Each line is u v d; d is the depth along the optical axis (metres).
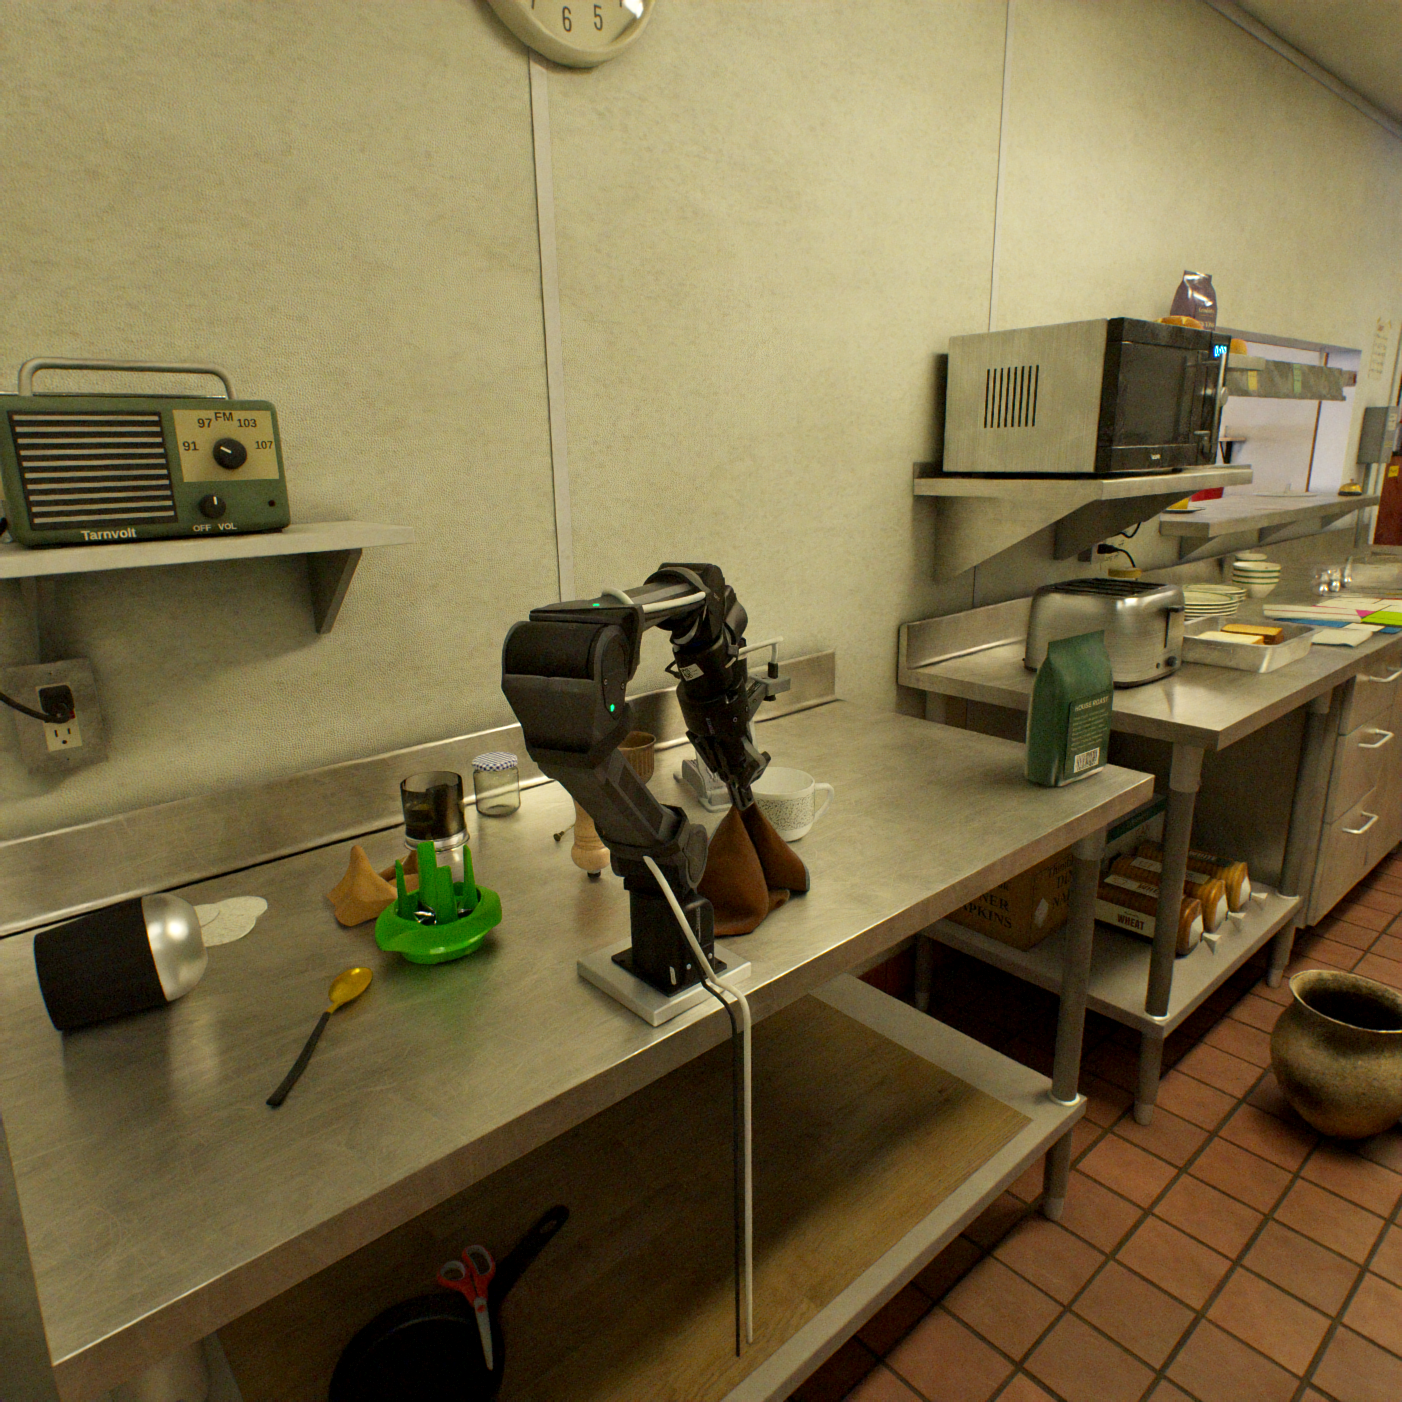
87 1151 0.730
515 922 1.071
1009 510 2.025
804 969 0.977
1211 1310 1.542
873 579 2.058
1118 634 1.915
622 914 1.084
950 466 2.072
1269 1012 2.336
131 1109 0.776
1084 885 1.542
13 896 1.077
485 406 1.382
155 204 1.071
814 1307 1.272
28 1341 1.206
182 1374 0.660
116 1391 1.179
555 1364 1.201
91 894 1.130
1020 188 2.148
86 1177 0.703
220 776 1.233
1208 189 2.754
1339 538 4.117
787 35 1.624
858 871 1.181
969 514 2.101
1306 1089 1.857
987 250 2.109
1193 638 2.113
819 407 1.847
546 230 1.391
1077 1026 1.610
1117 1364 1.455
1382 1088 1.784
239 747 1.242
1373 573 3.283
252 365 1.167
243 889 1.168
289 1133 0.745
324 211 1.189
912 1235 1.386
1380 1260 1.628
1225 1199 1.765
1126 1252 1.655
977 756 1.603
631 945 0.983
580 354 1.471
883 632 2.117
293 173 1.158
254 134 1.122
